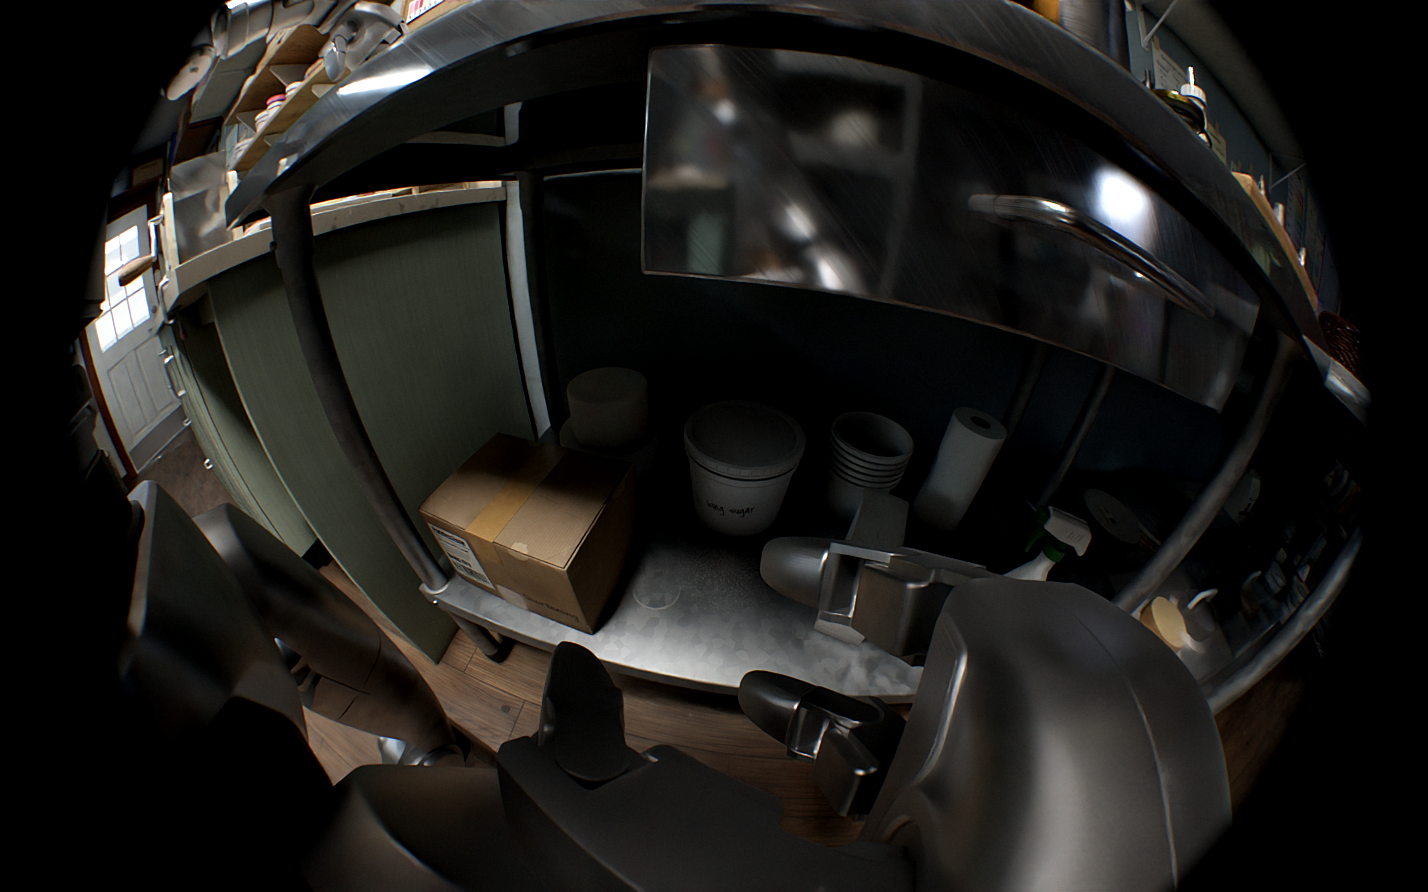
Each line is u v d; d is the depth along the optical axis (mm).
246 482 432
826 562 112
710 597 538
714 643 473
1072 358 656
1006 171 100
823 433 884
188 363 239
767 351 795
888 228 125
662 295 760
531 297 692
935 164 107
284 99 322
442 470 644
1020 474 853
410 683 211
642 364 856
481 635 572
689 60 99
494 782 95
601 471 513
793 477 790
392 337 475
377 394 461
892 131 104
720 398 875
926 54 88
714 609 520
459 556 445
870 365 773
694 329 792
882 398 810
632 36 103
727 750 548
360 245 362
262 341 234
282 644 115
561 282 770
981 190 107
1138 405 658
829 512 700
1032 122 84
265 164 93
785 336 771
